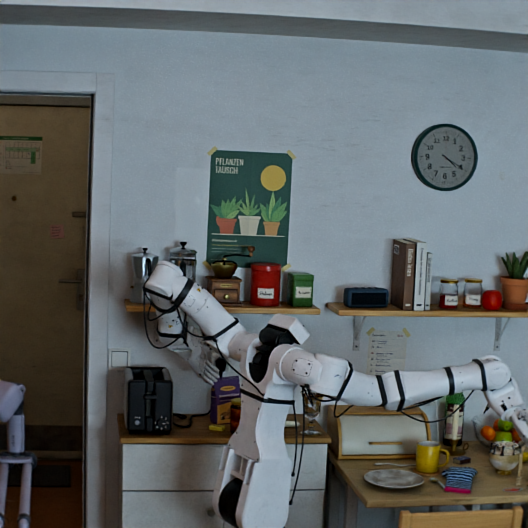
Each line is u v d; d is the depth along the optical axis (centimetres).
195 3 335.8
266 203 407.4
